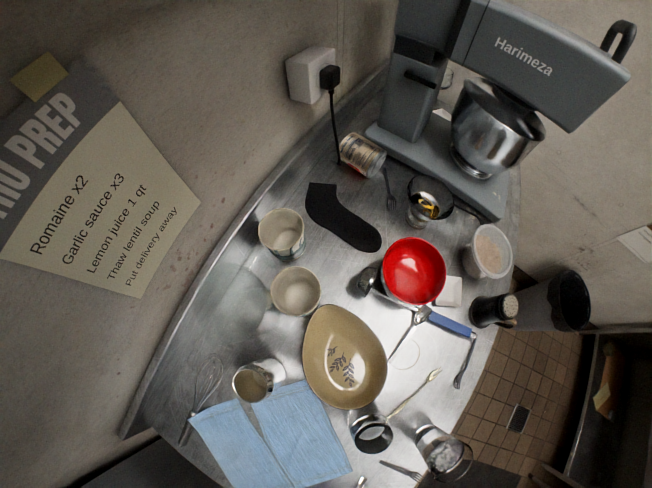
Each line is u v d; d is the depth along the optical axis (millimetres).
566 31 148
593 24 199
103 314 196
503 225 490
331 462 322
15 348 93
